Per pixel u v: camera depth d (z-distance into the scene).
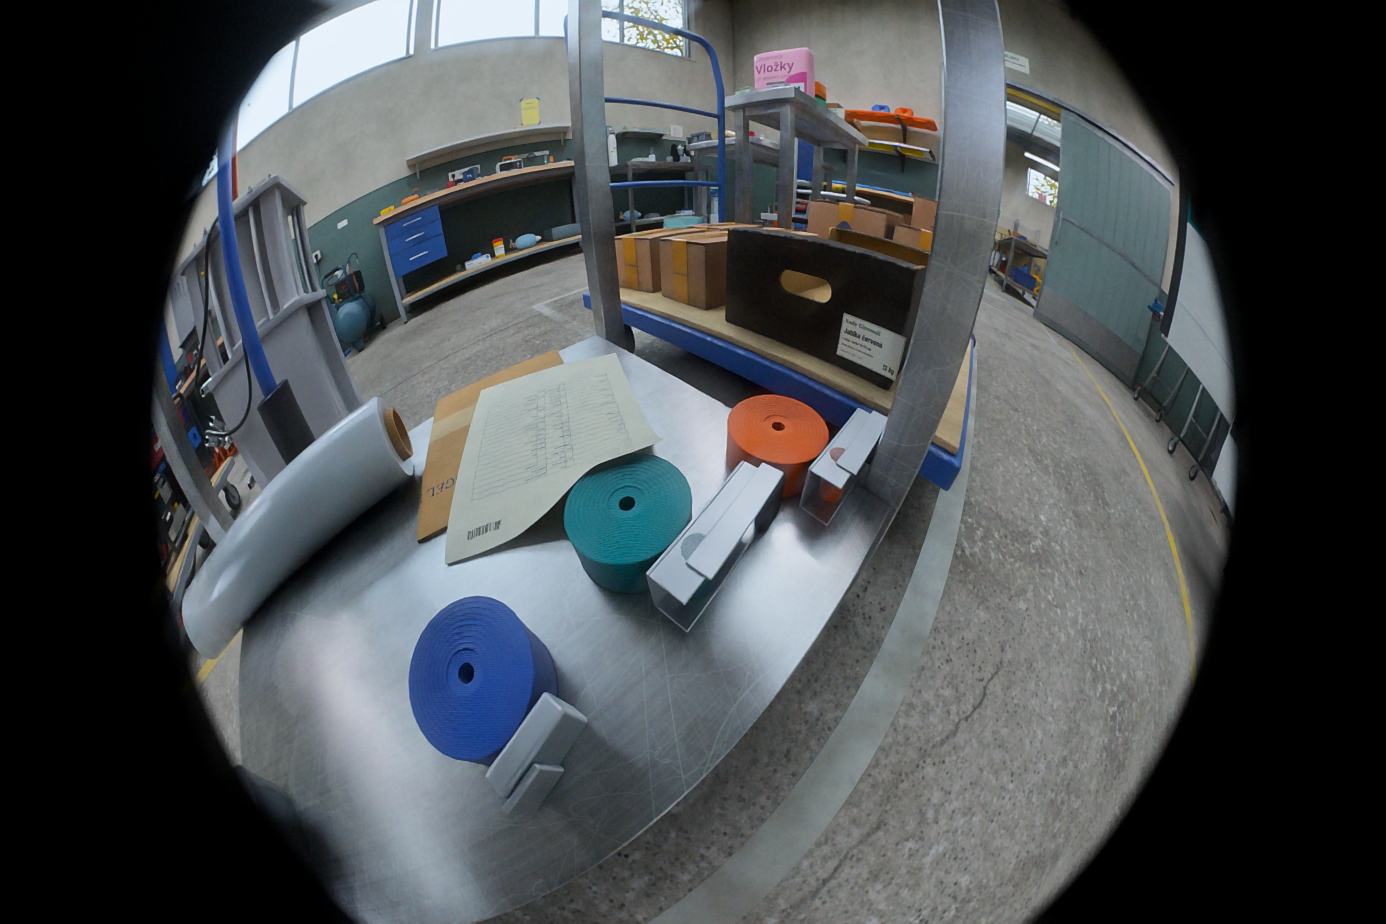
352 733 0.081
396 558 0.199
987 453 0.574
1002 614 0.308
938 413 0.181
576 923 0.096
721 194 0.934
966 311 0.140
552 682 0.145
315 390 0.462
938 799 0.164
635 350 0.960
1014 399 0.766
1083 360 1.367
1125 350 1.109
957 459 0.288
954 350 0.156
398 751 0.091
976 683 0.251
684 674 0.159
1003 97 0.055
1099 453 0.528
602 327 0.501
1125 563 0.240
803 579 0.200
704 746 0.129
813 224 0.849
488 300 1.785
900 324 0.319
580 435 0.313
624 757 0.123
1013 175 4.094
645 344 0.991
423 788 0.080
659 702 0.147
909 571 0.398
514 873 0.062
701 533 0.185
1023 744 0.158
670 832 0.193
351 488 0.192
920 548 0.423
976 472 0.533
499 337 1.175
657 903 0.129
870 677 0.299
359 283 1.485
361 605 0.158
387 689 0.118
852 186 1.171
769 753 0.254
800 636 0.171
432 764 0.095
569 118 2.411
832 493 0.239
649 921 0.111
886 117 2.192
